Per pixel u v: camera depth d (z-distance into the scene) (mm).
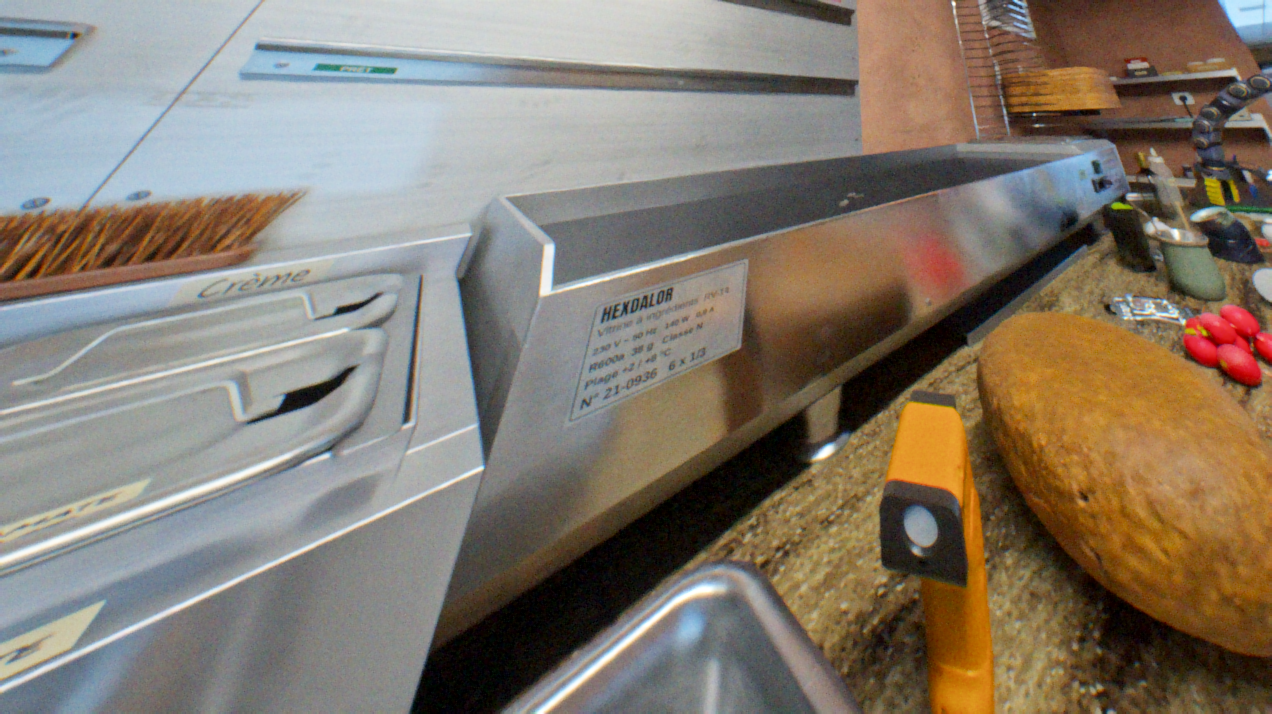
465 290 414
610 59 657
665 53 725
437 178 474
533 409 222
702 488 336
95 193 338
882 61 1164
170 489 139
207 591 123
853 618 244
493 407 228
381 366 217
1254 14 3667
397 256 380
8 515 142
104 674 110
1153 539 214
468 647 237
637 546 291
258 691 122
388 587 142
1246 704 203
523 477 211
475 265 424
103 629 114
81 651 109
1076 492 239
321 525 143
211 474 144
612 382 248
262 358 225
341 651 132
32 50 338
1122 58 2270
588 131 597
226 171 382
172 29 392
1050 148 1033
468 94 522
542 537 207
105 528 128
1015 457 277
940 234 508
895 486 208
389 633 139
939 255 492
